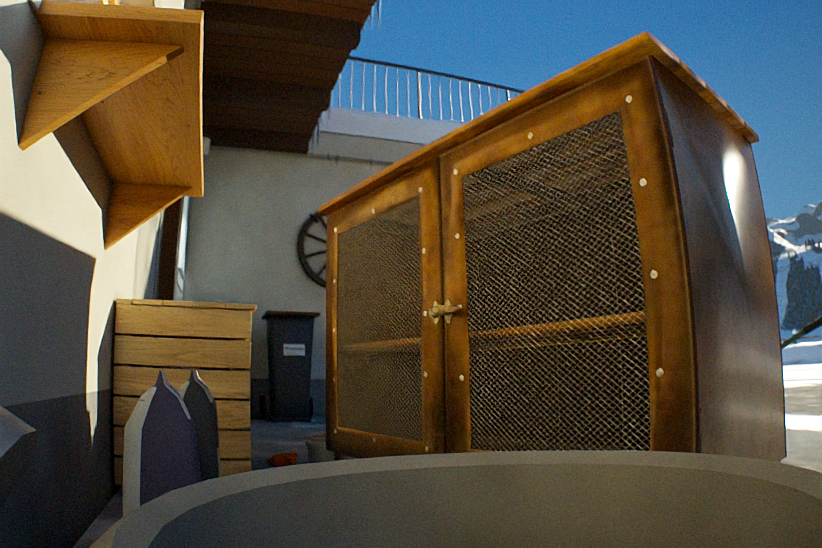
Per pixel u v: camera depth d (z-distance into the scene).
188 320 1.593
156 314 1.559
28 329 0.765
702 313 0.776
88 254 1.176
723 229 0.904
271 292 4.877
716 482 0.468
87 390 1.177
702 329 0.768
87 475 1.123
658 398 0.766
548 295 1.713
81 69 0.721
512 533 0.623
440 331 1.238
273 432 3.425
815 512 0.332
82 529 1.030
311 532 0.560
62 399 0.958
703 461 0.498
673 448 0.729
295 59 3.752
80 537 1.007
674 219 0.777
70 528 0.940
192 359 1.574
